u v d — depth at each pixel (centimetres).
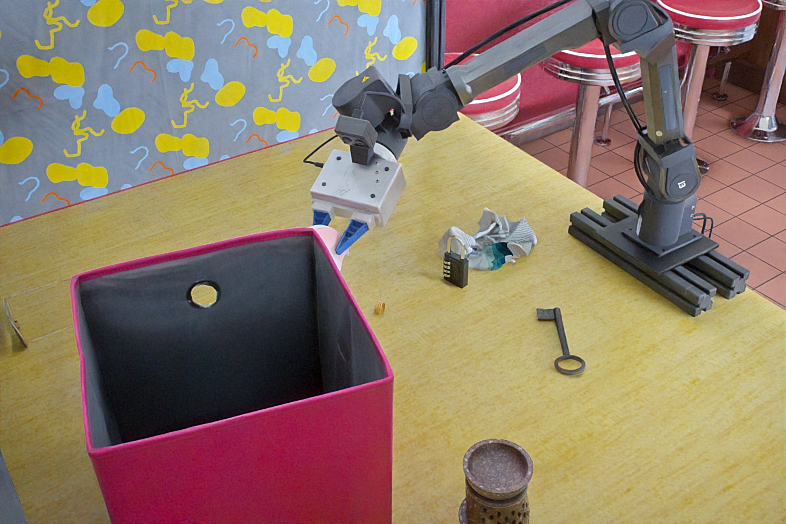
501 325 129.1
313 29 167.5
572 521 100.4
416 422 113.3
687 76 317.1
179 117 160.9
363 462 84.0
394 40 179.4
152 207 157.1
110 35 146.5
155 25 149.9
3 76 140.1
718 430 111.7
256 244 99.6
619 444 109.9
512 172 166.0
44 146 149.5
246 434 77.2
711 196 322.0
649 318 130.1
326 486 84.4
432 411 114.9
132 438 107.9
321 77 173.9
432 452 109.1
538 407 115.3
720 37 292.5
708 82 404.0
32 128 146.8
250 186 162.8
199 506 80.0
